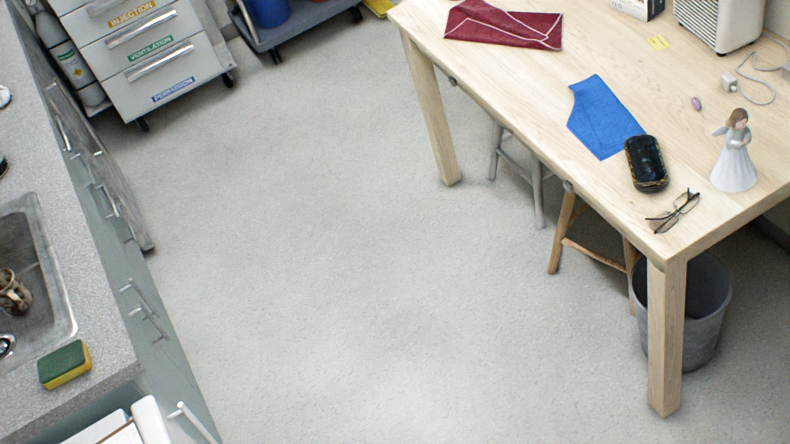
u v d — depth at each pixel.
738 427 2.172
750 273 2.472
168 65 3.428
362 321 2.689
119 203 2.904
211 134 3.539
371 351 2.603
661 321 1.901
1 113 2.330
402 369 2.532
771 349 2.296
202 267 3.022
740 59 2.011
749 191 1.741
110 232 2.491
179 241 3.142
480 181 2.984
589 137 1.952
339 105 3.467
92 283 1.787
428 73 2.633
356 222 2.992
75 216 1.952
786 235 2.447
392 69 3.546
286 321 2.763
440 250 2.812
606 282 2.570
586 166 1.896
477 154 3.080
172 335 2.542
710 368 2.300
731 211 1.717
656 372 2.095
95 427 1.605
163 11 3.279
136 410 1.614
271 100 3.601
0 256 2.072
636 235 1.735
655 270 1.787
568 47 2.194
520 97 2.106
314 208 3.091
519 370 2.436
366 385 2.524
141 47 3.324
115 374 1.609
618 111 1.975
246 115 3.571
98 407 1.640
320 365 2.613
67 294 1.781
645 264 2.257
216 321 2.834
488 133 3.142
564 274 2.627
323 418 2.482
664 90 2.001
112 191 2.861
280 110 3.538
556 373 2.401
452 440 2.337
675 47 2.095
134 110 3.475
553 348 2.458
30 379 1.646
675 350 2.008
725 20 1.933
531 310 2.565
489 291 2.651
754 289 2.433
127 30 3.250
